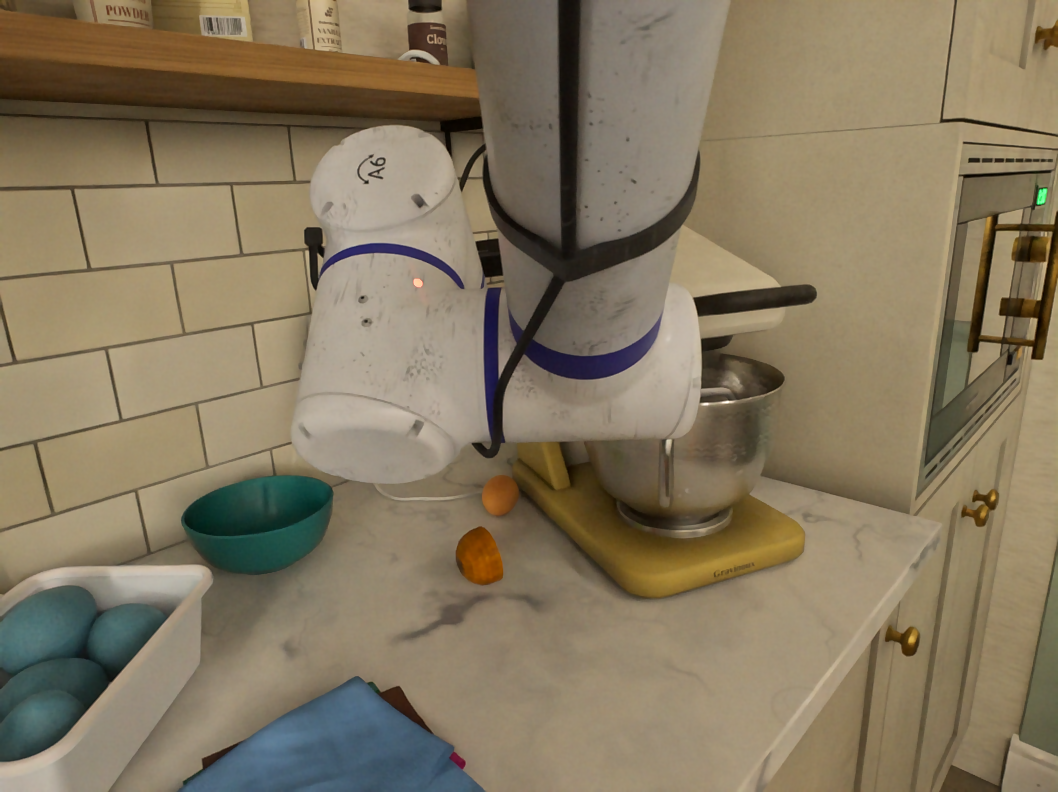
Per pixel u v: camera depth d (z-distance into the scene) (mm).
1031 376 1309
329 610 656
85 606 548
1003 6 751
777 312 632
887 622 807
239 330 796
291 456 871
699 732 496
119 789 465
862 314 788
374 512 852
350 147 479
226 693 551
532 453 864
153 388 739
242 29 637
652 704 524
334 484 925
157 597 584
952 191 705
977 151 758
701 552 670
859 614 622
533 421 417
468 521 821
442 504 867
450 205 470
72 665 501
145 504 753
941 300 746
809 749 690
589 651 586
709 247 690
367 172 465
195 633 566
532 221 278
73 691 487
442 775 442
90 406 698
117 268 697
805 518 800
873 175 748
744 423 632
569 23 174
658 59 208
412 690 547
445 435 412
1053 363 1281
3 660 506
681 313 407
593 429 423
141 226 705
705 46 217
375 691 527
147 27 555
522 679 555
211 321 772
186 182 729
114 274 694
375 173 464
